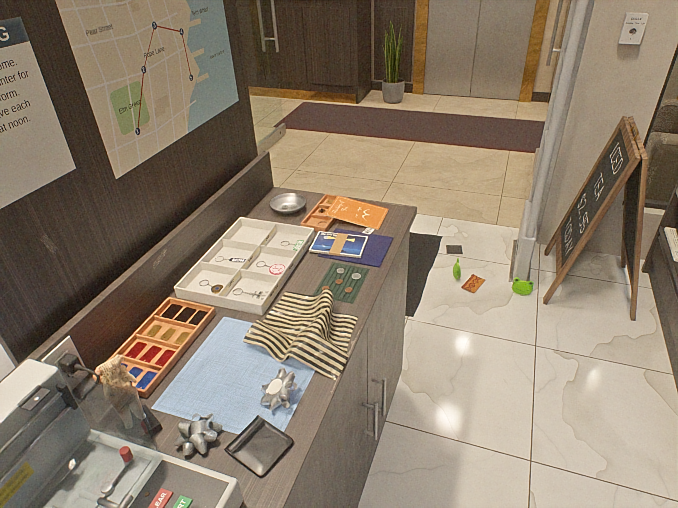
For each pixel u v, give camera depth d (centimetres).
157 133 119.7
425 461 183.3
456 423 196.2
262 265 135.7
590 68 234.6
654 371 213.9
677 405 199.3
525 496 171.2
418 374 217.3
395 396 208.0
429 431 193.7
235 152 155.3
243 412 96.5
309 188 365.2
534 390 208.0
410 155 406.5
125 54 106.0
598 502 168.6
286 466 87.0
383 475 179.4
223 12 136.8
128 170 112.6
